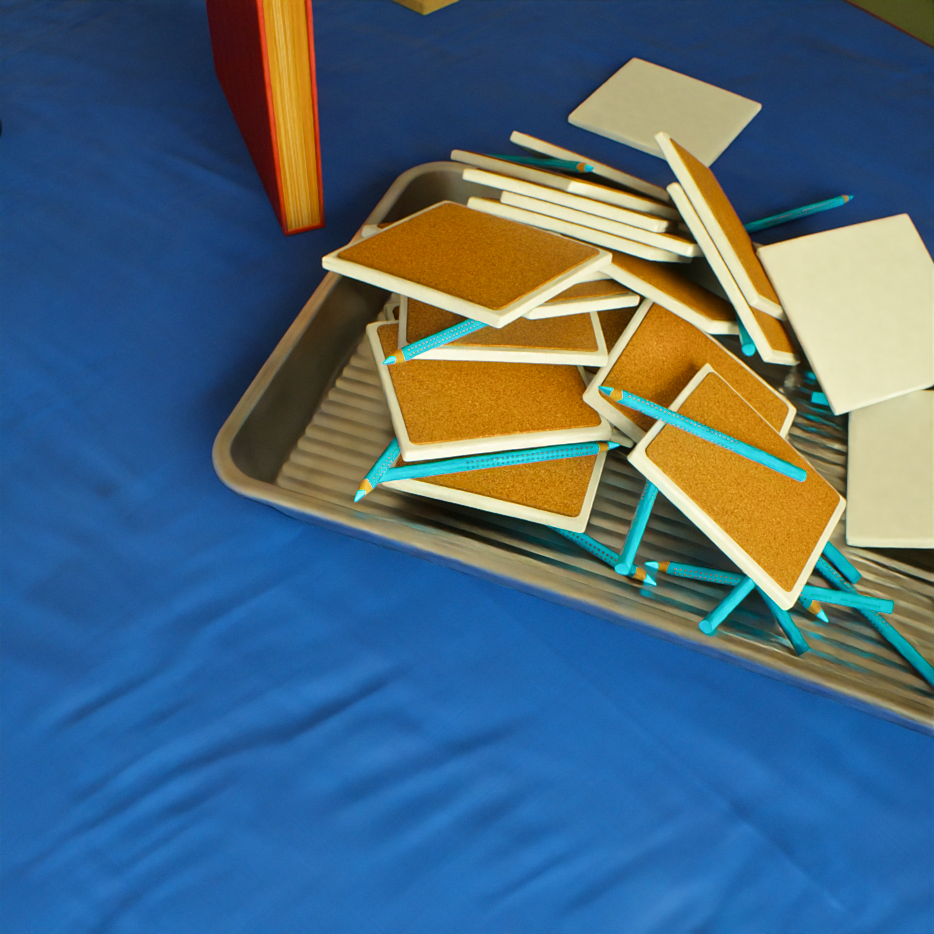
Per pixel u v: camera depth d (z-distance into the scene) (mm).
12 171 753
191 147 759
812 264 631
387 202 672
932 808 557
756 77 809
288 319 683
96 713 571
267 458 624
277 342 675
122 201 734
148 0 855
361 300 668
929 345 634
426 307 609
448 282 543
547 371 602
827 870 543
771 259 629
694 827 551
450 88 790
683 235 669
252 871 539
